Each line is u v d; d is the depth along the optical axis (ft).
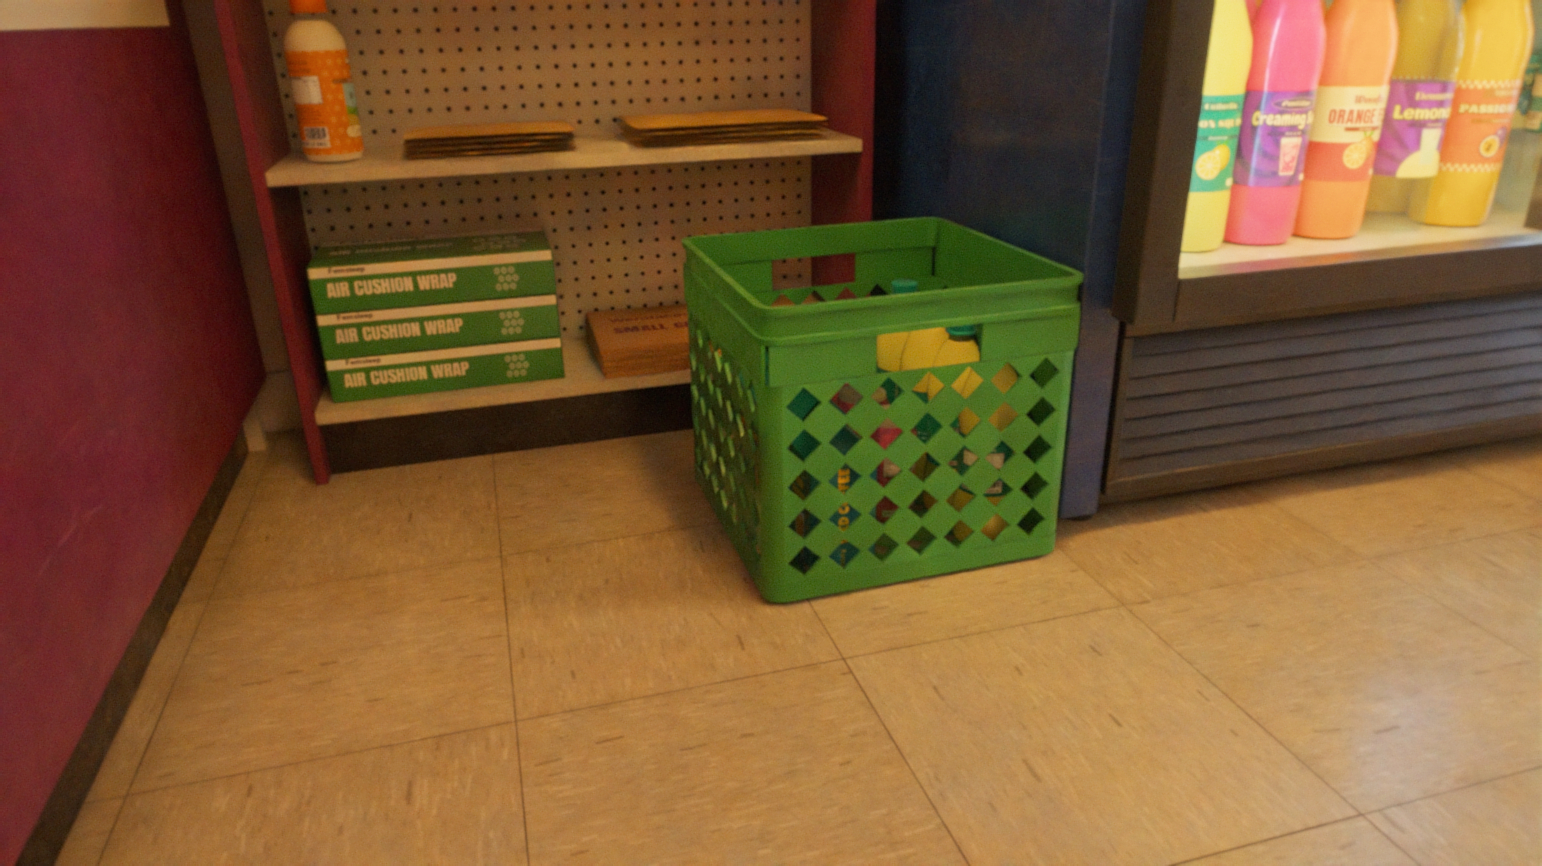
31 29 2.546
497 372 4.451
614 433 4.711
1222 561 3.582
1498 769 2.592
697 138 4.390
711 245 3.949
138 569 2.792
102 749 2.729
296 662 3.131
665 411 4.741
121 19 3.240
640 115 4.715
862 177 4.485
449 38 4.474
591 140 4.590
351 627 3.305
